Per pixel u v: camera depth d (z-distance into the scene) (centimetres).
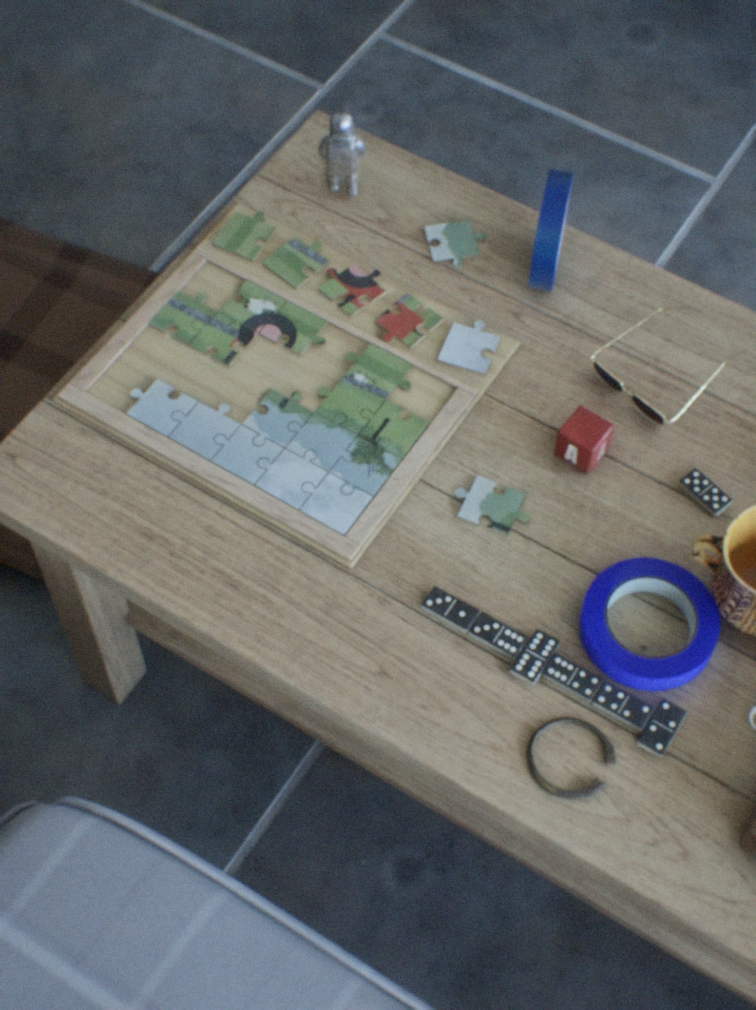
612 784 120.2
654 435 139.1
